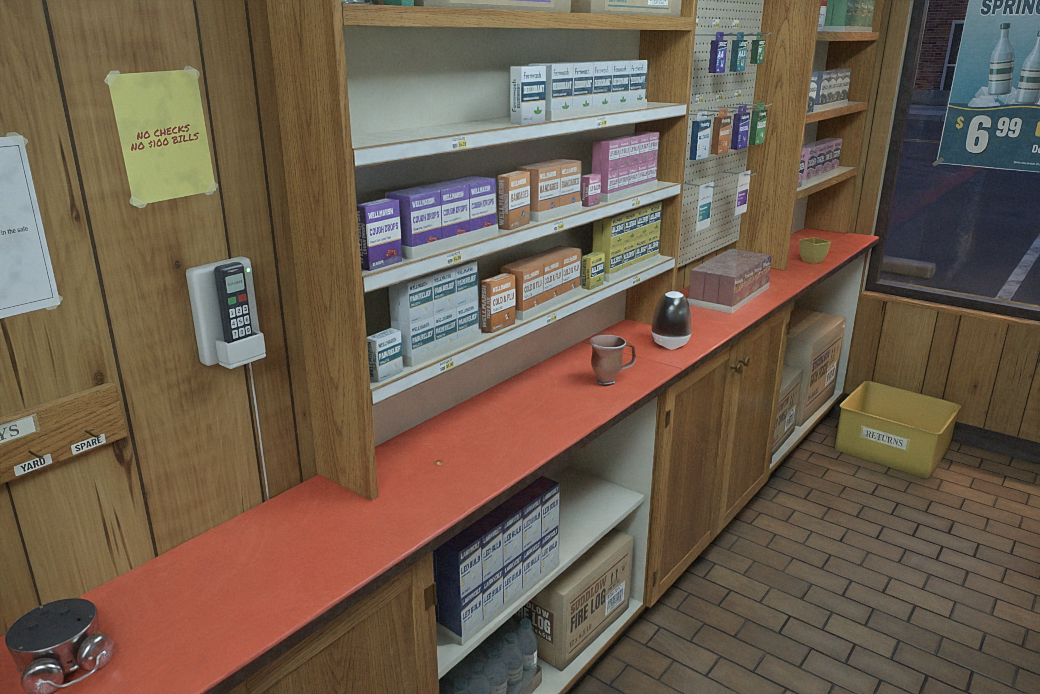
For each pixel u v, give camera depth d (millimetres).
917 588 2644
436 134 1489
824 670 2302
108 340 1211
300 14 1244
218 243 1322
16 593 1187
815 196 3623
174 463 1350
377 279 1396
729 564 2765
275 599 1255
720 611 2539
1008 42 3110
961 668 2309
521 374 2092
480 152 1776
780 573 2719
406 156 1384
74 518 1232
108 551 1290
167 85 1191
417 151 1402
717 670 2302
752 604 2570
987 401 3472
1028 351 3316
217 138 1277
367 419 1457
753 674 2288
